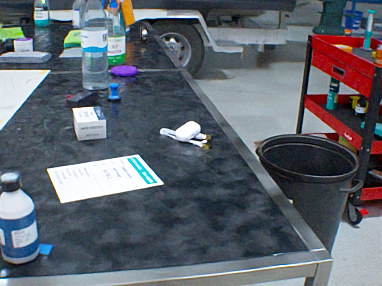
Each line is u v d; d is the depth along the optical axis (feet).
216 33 15.375
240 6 14.138
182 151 3.605
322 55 8.322
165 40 14.172
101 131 3.737
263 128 11.621
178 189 3.054
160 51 6.826
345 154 6.599
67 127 3.958
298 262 2.381
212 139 3.848
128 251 2.417
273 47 20.595
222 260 2.382
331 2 18.257
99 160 3.396
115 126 4.022
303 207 5.983
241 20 16.115
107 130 3.931
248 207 2.880
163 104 4.609
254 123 11.915
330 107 9.040
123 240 2.505
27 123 4.009
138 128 4.001
